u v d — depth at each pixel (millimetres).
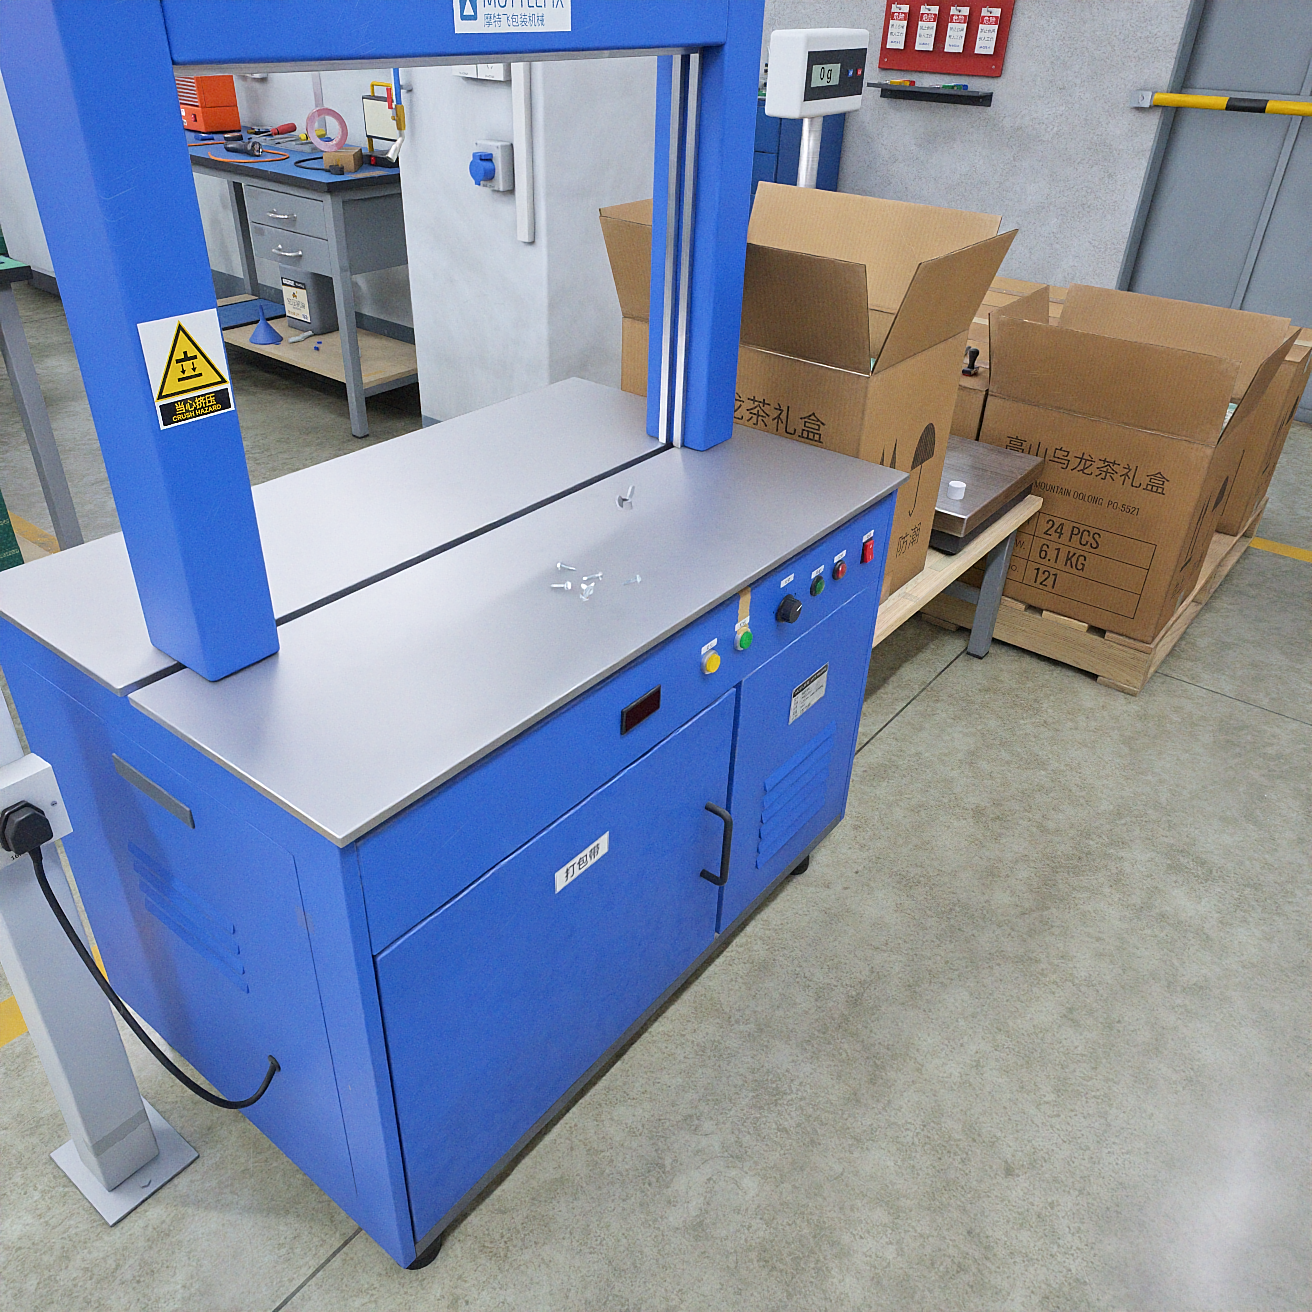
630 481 1493
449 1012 1100
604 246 2969
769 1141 1474
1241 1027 1662
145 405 898
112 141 803
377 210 3413
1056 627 2482
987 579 2447
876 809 2070
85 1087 1293
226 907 1104
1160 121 3753
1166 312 2429
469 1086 1184
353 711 1012
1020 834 2021
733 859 1559
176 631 1043
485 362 3103
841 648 1604
